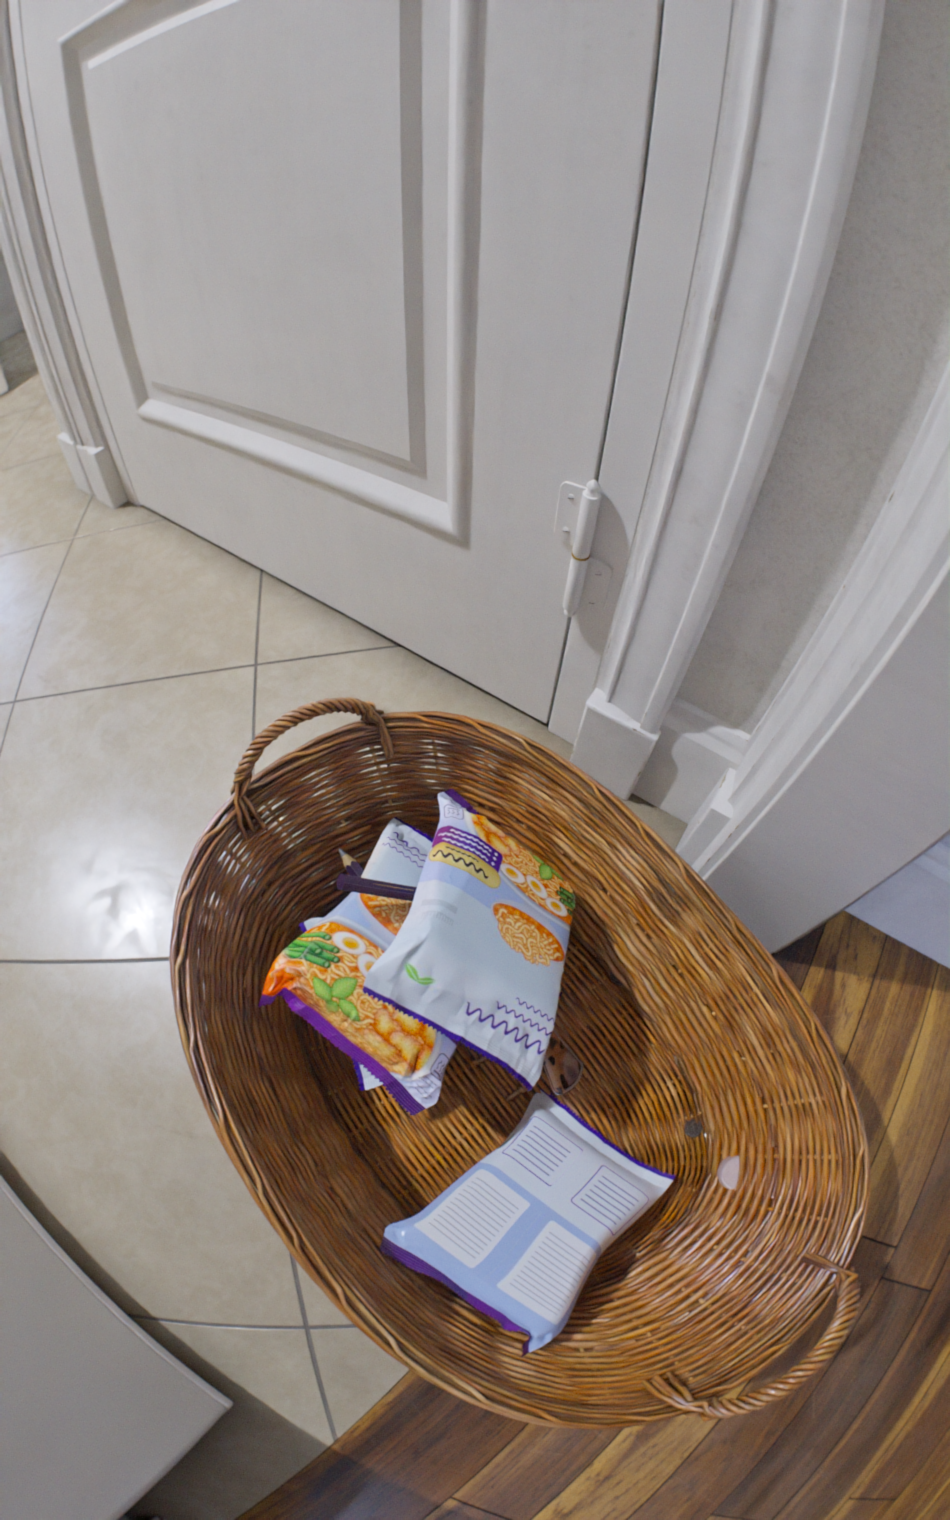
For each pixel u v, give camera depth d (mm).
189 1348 263
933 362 221
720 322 268
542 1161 356
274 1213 246
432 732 450
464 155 278
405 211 334
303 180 347
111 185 433
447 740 458
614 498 406
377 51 245
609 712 524
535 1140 370
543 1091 419
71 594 767
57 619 737
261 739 397
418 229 343
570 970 483
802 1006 320
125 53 298
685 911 392
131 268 513
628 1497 174
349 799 470
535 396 386
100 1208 332
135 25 274
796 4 123
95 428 792
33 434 1103
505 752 443
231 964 392
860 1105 395
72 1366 163
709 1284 263
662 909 405
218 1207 350
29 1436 84
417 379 439
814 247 206
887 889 459
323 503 606
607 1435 225
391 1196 360
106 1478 84
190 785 591
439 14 215
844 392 264
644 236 268
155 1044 431
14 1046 408
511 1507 175
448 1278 272
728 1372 179
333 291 413
